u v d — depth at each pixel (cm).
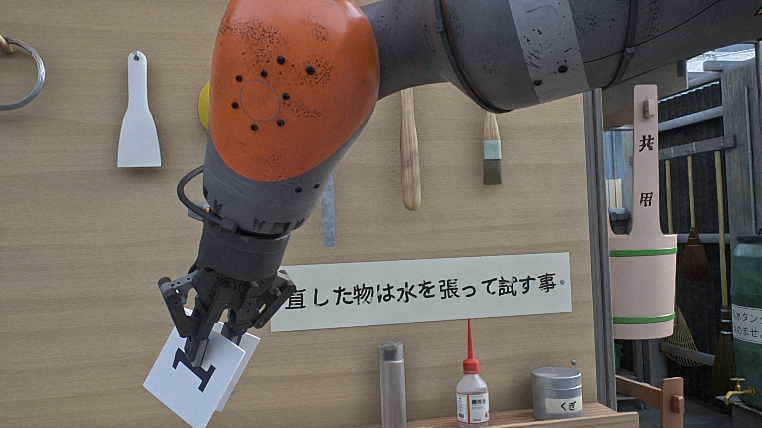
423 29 47.5
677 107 445.1
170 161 94.9
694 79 412.9
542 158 106.4
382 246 100.6
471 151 104.0
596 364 110.0
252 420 95.8
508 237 104.7
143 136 91.5
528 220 105.5
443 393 101.6
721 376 379.9
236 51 43.8
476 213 103.8
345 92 45.1
